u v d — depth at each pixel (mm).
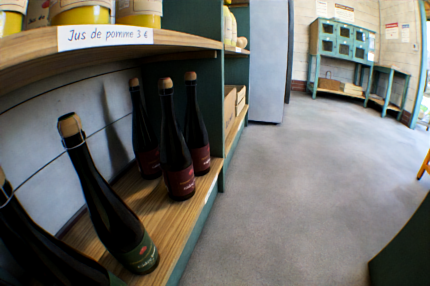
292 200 707
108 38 122
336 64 2534
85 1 101
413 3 745
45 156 273
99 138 455
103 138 472
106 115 472
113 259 284
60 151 319
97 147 450
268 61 1239
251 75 1326
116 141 531
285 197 727
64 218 316
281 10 1019
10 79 70
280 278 403
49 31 64
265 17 1079
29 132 224
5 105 150
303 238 528
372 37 1655
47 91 270
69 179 348
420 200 510
